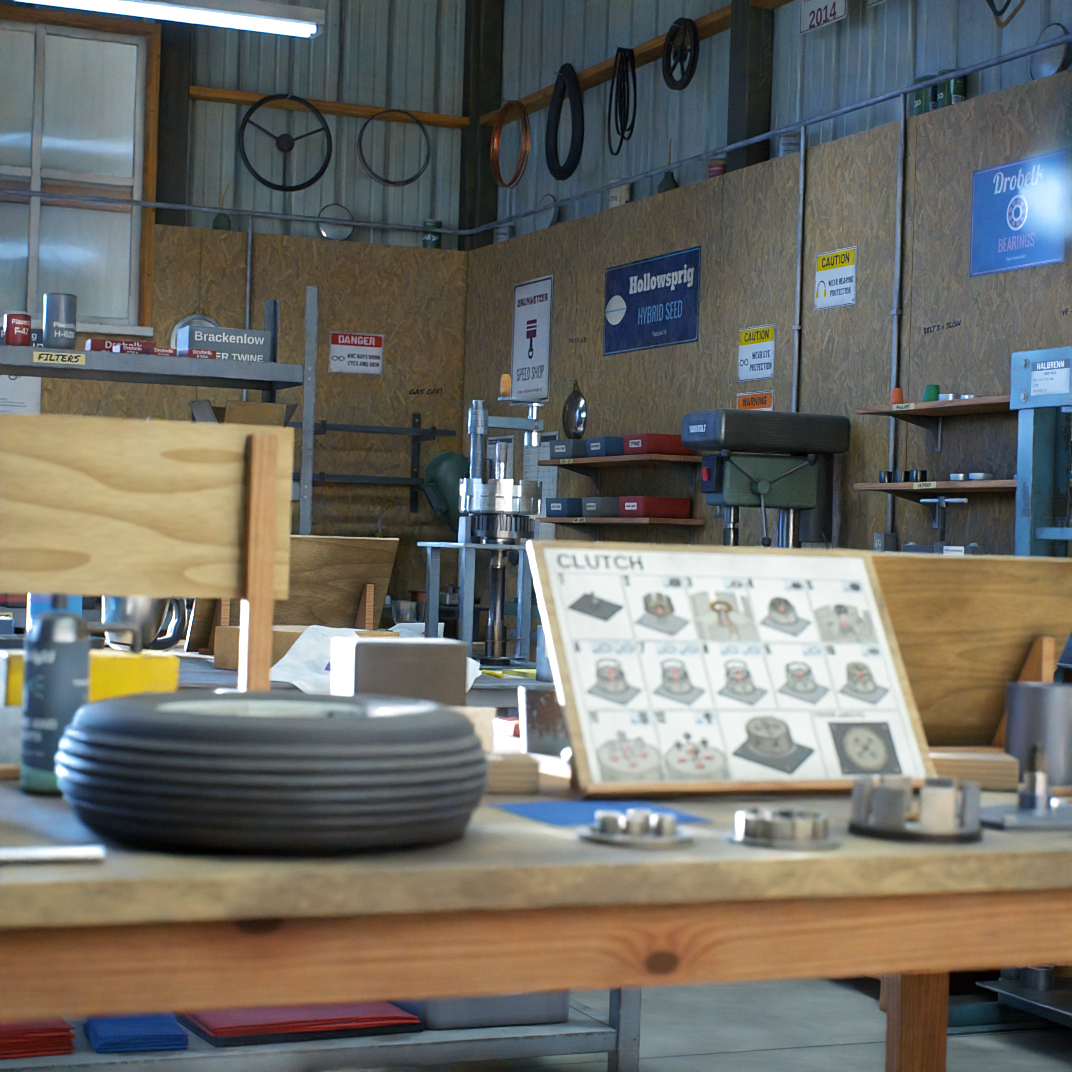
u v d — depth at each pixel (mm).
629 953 1990
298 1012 4372
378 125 9851
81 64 9450
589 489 8587
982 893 2138
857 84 7094
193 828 1866
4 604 6447
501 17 9929
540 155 9496
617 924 1985
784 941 2052
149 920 1746
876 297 6689
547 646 4401
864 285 6755
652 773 2394
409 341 9774
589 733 2393
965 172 6270
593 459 8030
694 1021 5292
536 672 4425
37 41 9209
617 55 8408
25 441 2439
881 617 2631
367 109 9725
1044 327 5904
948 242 6339
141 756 1877
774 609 2578
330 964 1879
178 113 9393
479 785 1988
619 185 8376
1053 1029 5332
